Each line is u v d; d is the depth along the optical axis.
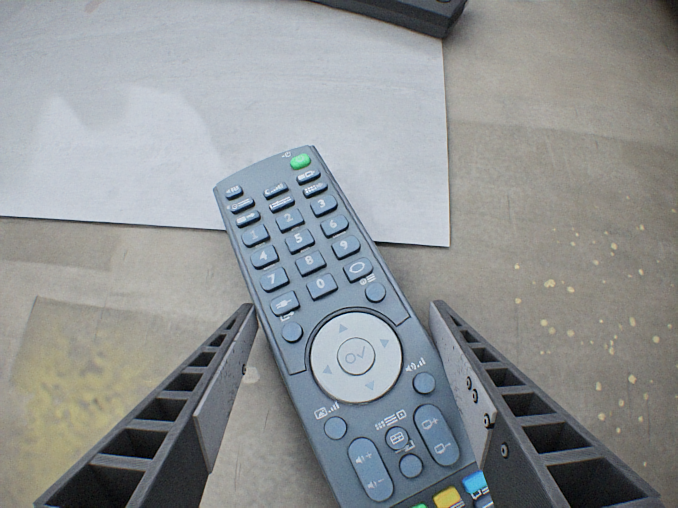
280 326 0.130
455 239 0.163
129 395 0.144
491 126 0.188
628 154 0.178
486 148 0.182
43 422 0.139
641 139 0.182
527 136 0.184
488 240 0.162
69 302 0.161
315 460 0.131
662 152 0.178
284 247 0.142
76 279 0.166
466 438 0.113
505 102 0.194
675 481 0.116
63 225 0.179
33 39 0.253
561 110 0.191
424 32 0.212
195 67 0.216
